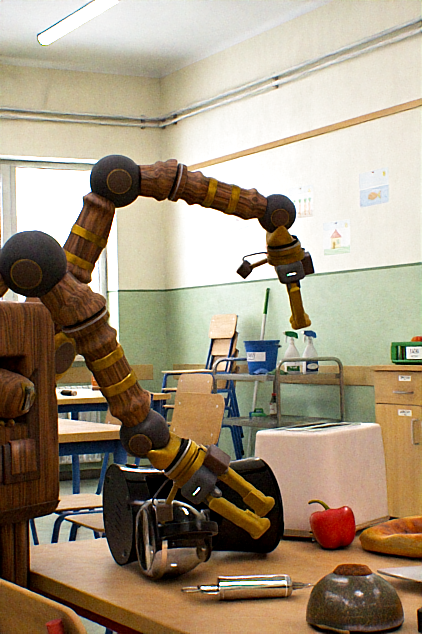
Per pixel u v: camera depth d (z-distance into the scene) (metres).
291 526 2.351
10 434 2.033
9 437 2.030
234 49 8.964
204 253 9.392
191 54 9.439
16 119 9.448
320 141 8.014
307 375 7.552
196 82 9.473
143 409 1.836
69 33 8.727
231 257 9.035
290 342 7.887
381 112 7.419
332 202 7.902
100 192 2.234
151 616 1.734
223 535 2.135
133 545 2.068
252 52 8.745
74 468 7.093
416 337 6.623
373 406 7.546
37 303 2.121
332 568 2.061
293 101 8.289
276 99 8.474
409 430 6.497
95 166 2.244
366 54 7.573
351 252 7.727
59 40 8.920
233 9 8.199
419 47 7.130
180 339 9.752
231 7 8.149
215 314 9.254
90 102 9.731
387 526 2.232
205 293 9.386
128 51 9.296
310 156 8.117
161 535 1.937
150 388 9.896
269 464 2.376
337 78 7.842
